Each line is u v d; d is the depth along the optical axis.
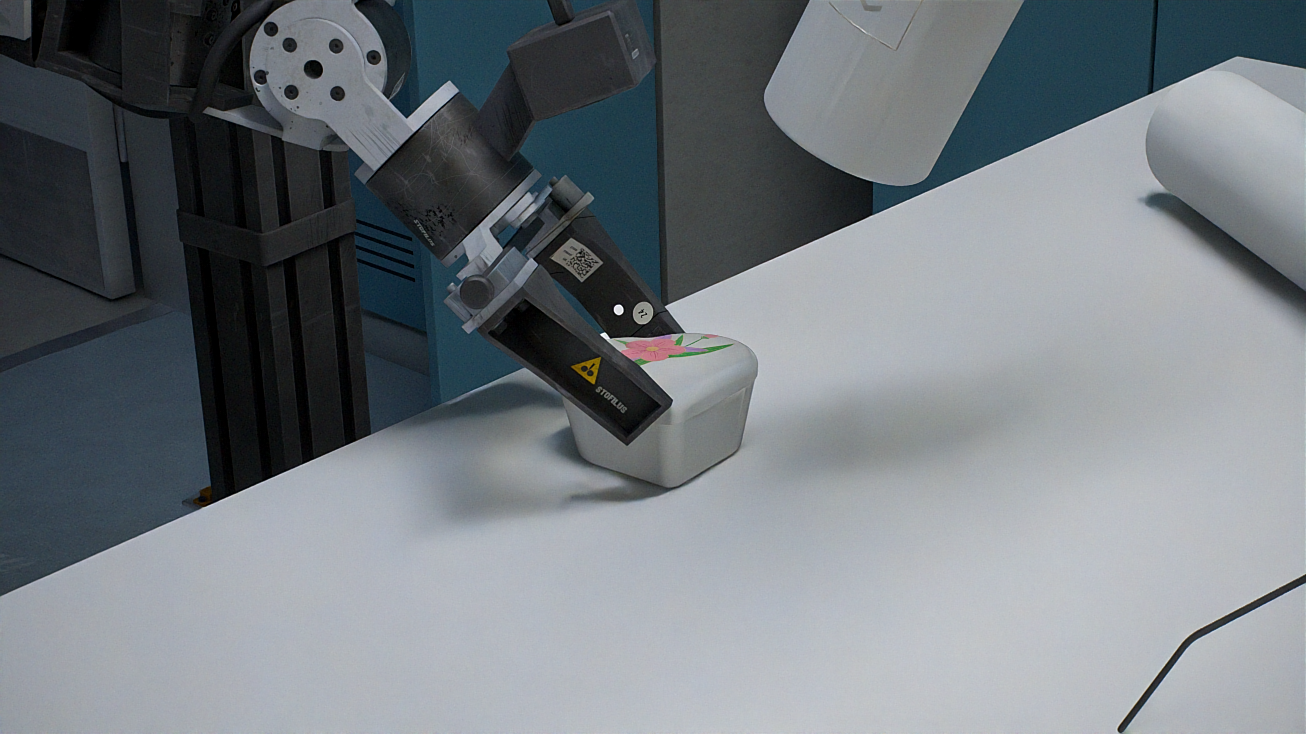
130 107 1.076
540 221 1.000
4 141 3.243
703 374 0.956
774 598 0.870
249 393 1.145
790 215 2.681
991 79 2.128
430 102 0.935
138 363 2.986
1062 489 0.948
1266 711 0.789
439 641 0.847
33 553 2.506
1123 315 1.118
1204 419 1.006
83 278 3.207
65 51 0.967
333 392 1.161
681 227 2.543
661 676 0.820
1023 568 0.887
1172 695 0.800
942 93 0.865
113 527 2.558
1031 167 1.327
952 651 0.831
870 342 1.096
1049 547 0.902
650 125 2.447
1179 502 0.934
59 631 0.862
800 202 2.689
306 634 0.855
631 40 0.922
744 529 0.923
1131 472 0.960
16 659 0.844
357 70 0.920
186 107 0.960
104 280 3.171
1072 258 1.191
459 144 0.935
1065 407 1.022
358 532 0.929
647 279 2.510
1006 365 1.066
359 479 0.974
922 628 0.847
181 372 2.955
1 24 0.956
